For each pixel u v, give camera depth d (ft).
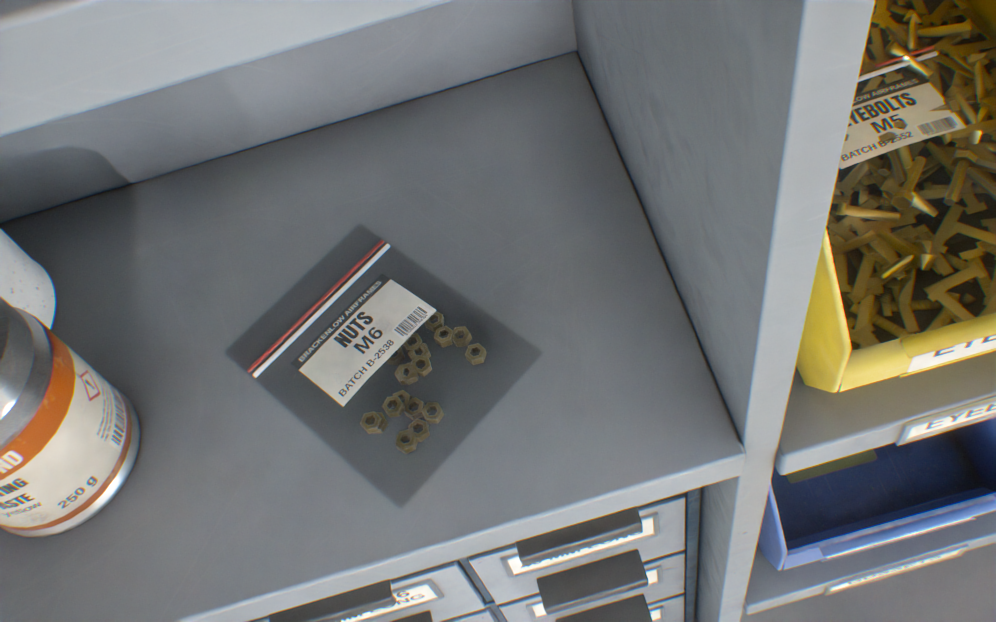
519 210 1.500
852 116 1.422
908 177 1.348
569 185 1.510
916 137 1.377
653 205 1.378
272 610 1.280
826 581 1.944
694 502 1.735
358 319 1.411
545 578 1.856
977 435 1.943
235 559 1.269
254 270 1.524
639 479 1.236
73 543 1.321
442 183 1.555
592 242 1.445
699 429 1.259
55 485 1.247
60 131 1.546
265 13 0.512
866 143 1.387
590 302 1.390
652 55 1.105
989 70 1.461
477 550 1.280
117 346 1.489
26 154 1.567
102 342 1.498
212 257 1.552
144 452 1.379
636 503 1.278
